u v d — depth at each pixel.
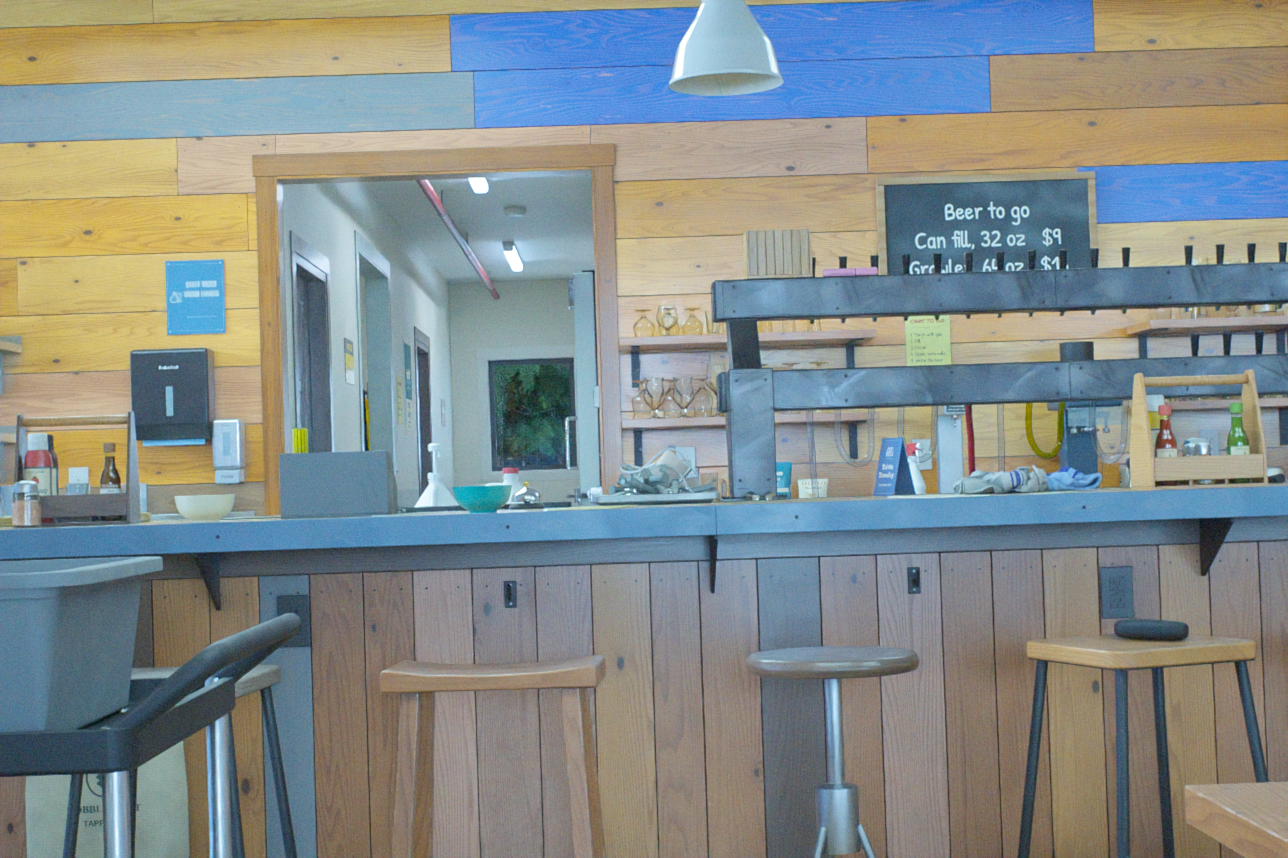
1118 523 4.401
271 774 4.366
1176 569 4.407
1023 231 7.446
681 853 4.374
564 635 4.383
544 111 7.454
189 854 4.360
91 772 1.768
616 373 7.425
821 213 7.460
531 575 4.385
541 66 7.459
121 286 7.414
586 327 8.537
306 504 4.362
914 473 6.832
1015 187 7.450
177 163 7.435
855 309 5.031
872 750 4.386
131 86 7.435
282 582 4.377
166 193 7.427
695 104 7.463
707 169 7.457
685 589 4.389
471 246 13.003
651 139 7.457
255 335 7.418
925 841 4.383
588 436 8.525
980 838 4.385
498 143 7.448
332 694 4.373
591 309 8.539
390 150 7.435
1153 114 7.488
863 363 7.448
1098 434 7.454
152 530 4.107
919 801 4.385
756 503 4.254
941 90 7.478
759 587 4.393
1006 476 4.469
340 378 9.013
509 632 4.381
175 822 4.313
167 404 7.274
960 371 4.910
